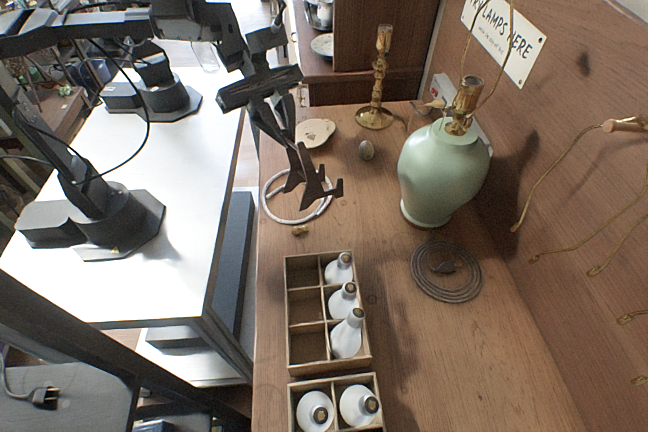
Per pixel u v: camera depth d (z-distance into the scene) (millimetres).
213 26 490
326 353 576
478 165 587
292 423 481
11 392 461
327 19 1209
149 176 861
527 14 559
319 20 1275
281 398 535
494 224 718
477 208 783
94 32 454
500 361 574
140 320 631
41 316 320
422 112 1031
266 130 534
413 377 557
